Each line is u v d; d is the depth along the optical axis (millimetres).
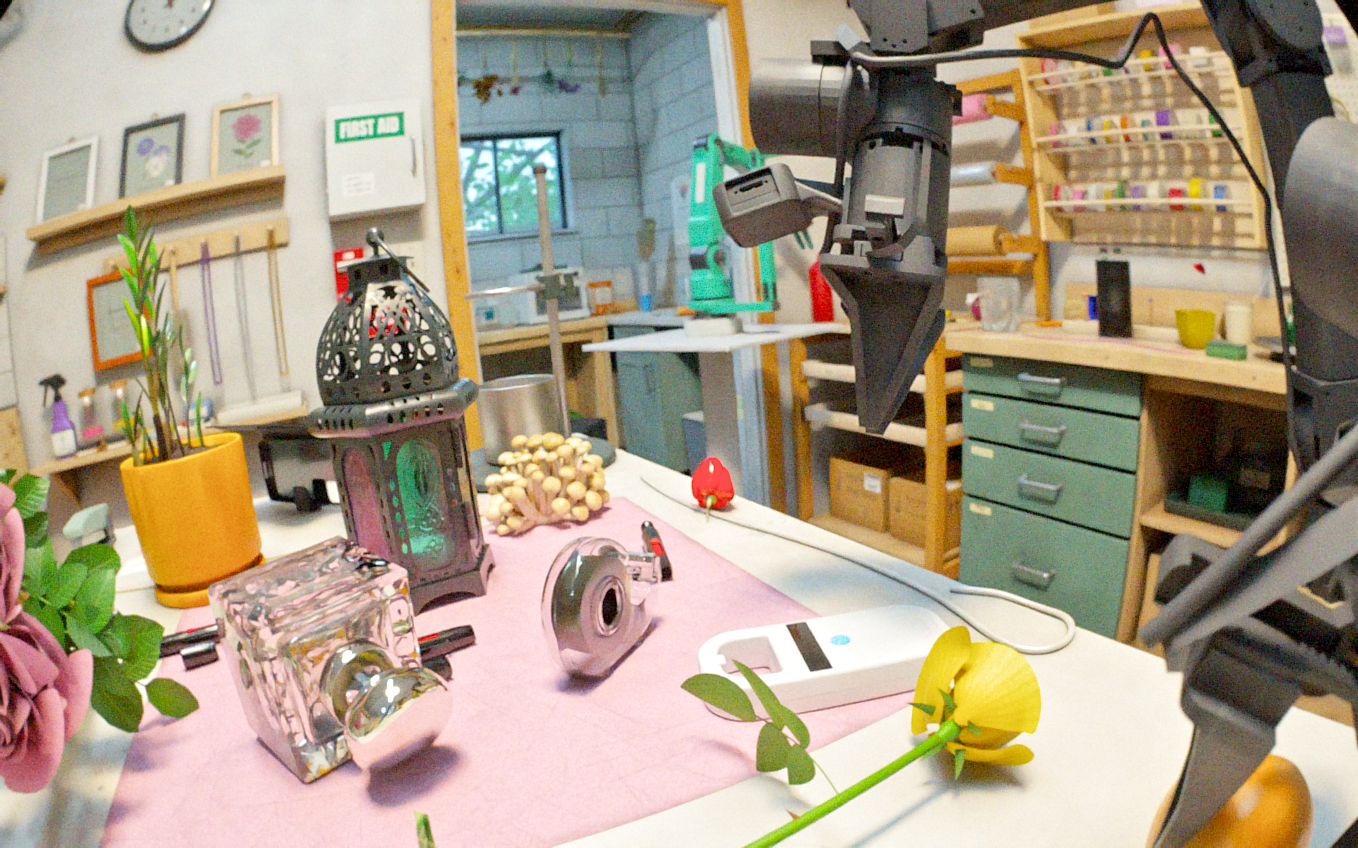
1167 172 1644
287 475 785
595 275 4592
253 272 1688
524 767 311
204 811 256
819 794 276
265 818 259
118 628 267
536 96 4177
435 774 304
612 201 4557
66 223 1283
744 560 540
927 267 312
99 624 261
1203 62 1302
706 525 624
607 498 681
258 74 1566
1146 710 278
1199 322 1275
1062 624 378
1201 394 1243
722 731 330
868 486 2419
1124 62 328
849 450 2791
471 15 3760
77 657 229
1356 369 262
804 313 2583
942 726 256
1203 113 1458
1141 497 1436
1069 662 337
